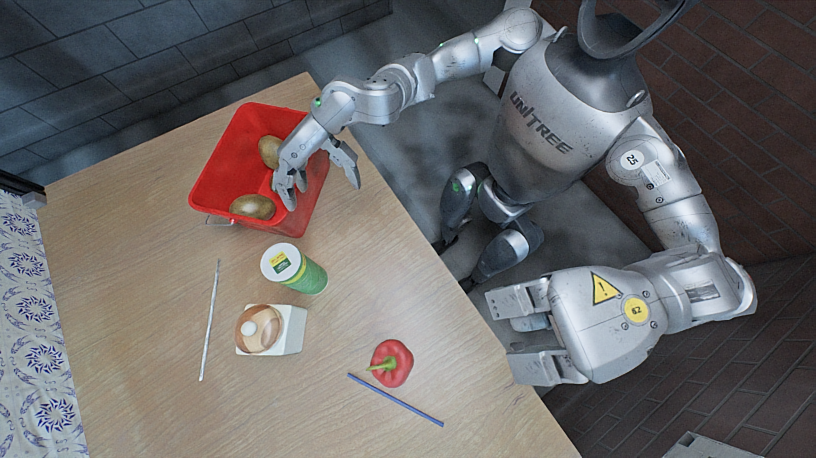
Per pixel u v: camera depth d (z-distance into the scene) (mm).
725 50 892
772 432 552
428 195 1596
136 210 699
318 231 684
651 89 1114
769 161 939
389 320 614
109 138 1712
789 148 886
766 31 805
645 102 392
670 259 236
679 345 969
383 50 1996
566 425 969
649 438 716
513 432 544
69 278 639
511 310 251
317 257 662
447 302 628
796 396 584
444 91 1868
